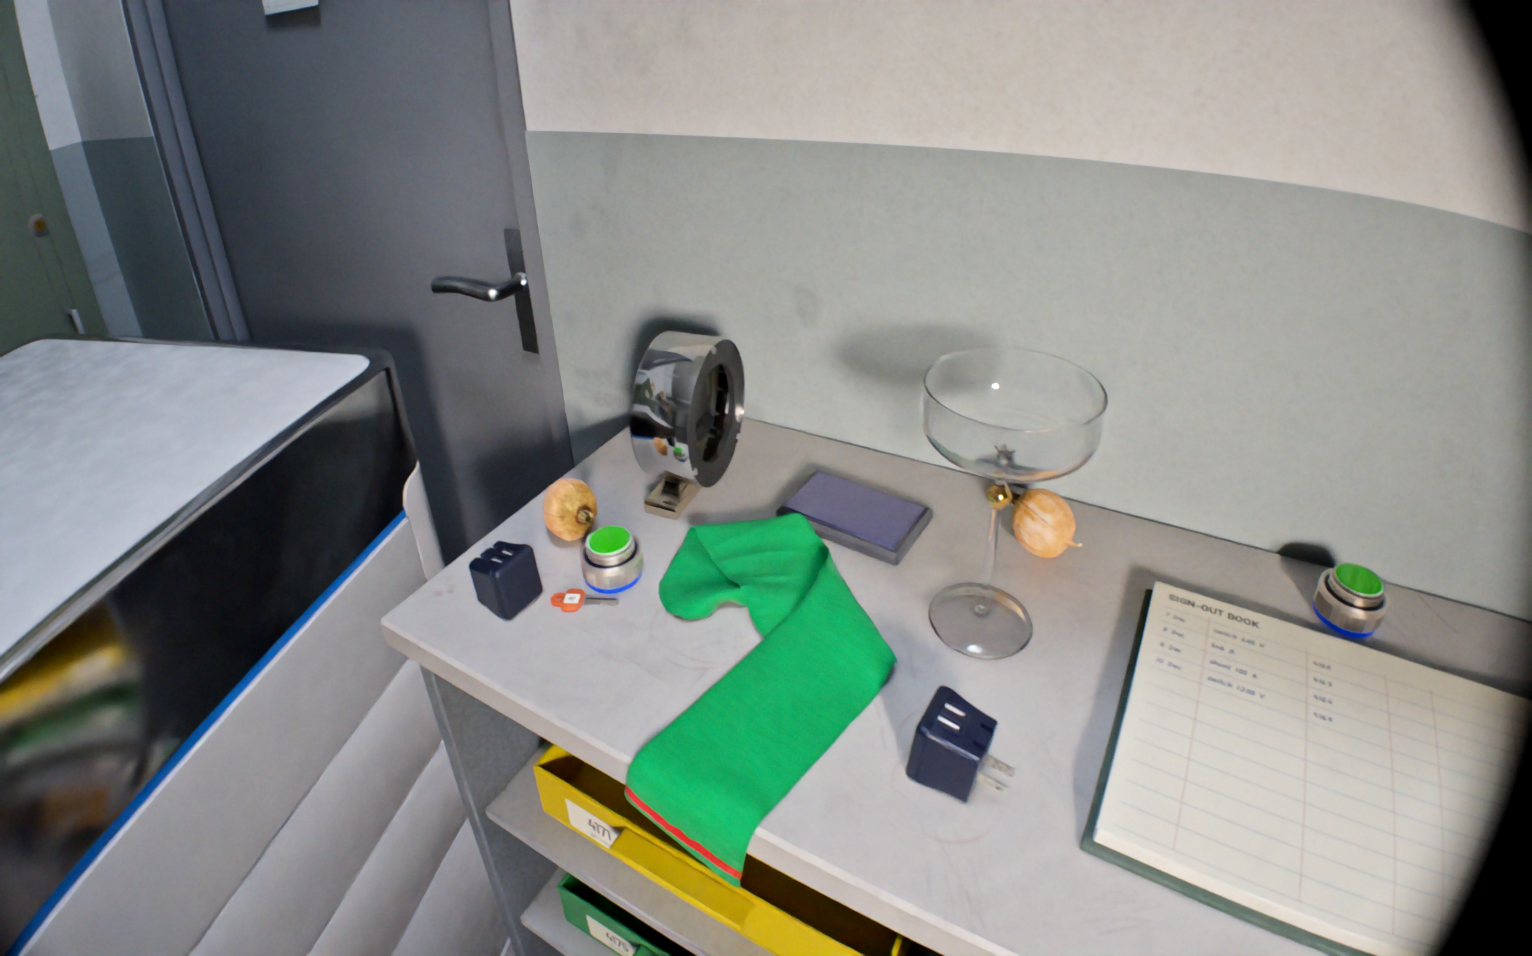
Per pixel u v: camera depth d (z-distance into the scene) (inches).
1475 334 16.52
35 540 22.27
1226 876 13.09
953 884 14.25
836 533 23.17
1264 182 18.22
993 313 23.69
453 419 46.40
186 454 26.50
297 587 27.88
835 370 27.66
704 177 27.34
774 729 17.57
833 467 27.05
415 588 35.15
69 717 19.14
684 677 19.22
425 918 37.19
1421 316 17.20
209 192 52.33
